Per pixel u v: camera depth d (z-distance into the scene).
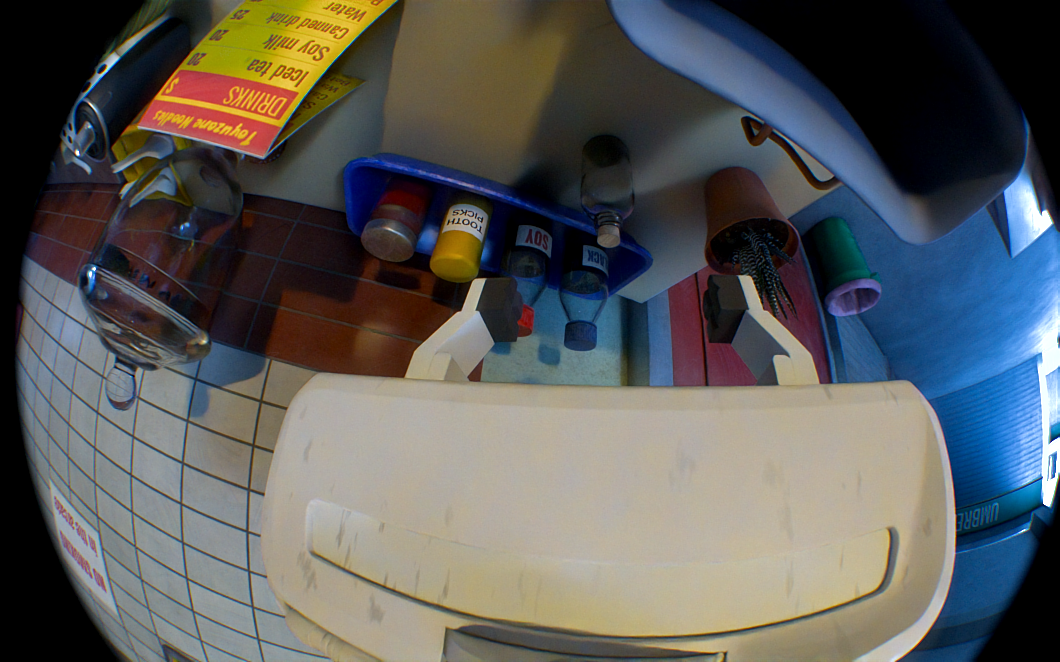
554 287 0.393
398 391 0.081
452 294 0.409
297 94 0.095
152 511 0.146
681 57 0.065
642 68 0.167
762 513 0.050
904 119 0.074
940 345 1.726
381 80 0.177
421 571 0.057
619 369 0.495
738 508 0.052
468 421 0.073
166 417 0.195
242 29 0.058
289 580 0.053
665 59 0.066
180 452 0.197
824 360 0.905
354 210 0.276
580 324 0.310
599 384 0.471
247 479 0.238
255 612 0.182
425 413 0.076
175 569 0.138
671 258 0.376
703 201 0.281
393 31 0.138
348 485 0.068
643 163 0.252
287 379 0.291
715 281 0.096
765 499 0.051
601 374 0.478
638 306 0.510
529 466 0.065
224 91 0.069
